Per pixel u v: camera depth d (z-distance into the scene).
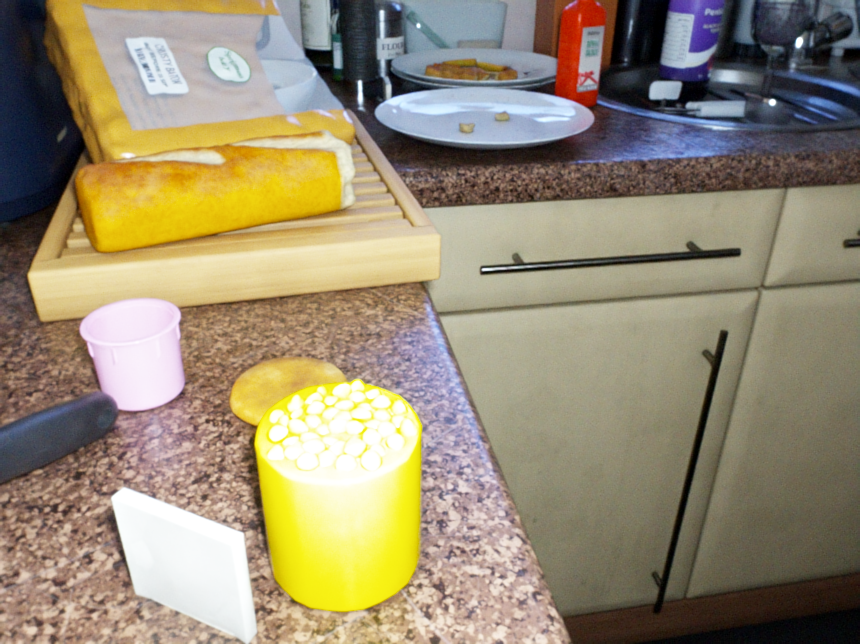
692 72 1.140
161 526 0.269
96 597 0.297
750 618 1.367
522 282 0.885
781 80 1.230
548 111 0.939
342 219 0.561
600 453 1.038
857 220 0.930
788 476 1.130
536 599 0.299
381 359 0.453
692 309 0.951
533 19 1.333
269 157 0.529
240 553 0.260
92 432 0.370
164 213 0.495
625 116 0.975
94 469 0.364
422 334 0.480
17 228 0.625
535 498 1.056
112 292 0.488
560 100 0.950
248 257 0.501
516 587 0.304
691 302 0.949
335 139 0.558
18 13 0.569
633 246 0.889
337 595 0.286
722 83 1.275
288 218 0.543
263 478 0.277
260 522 0.334
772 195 0.893
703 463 1.084
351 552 0.276
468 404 0.416
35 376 0.433
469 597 0.299
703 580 1.213
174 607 0.292
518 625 0.288
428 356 0.457
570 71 0.976
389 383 0.431
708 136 0.895
